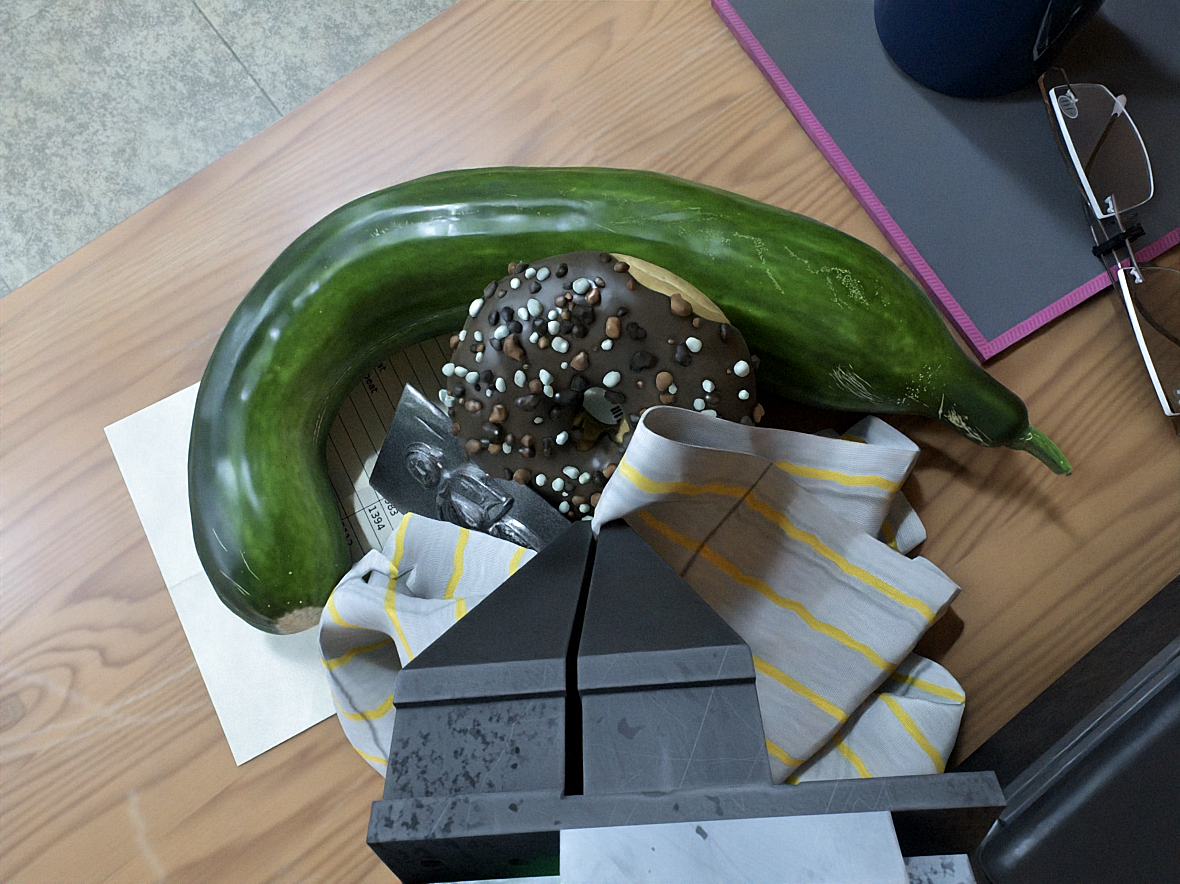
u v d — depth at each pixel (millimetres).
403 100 317
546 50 321
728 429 224
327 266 248
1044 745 226
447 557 253
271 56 1231
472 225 247
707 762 108
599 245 245
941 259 292
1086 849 195
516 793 104
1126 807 197
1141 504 275
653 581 151
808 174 306
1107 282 288
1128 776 198
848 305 237
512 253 247
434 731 115
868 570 248
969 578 270
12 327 299
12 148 1205
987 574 271
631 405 226
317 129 315
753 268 238
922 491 277
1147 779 198
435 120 315
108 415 290
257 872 255
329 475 283
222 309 299
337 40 1235
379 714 246
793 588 245
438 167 310
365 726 245
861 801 99
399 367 291
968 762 249
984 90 299
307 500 247
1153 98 304
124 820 260
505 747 112
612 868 97
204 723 266
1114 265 290
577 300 216
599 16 324
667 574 154
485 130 313
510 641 127
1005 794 214
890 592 247
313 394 257
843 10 316
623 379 221
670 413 211
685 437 220
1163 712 203
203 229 306
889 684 259
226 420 246
